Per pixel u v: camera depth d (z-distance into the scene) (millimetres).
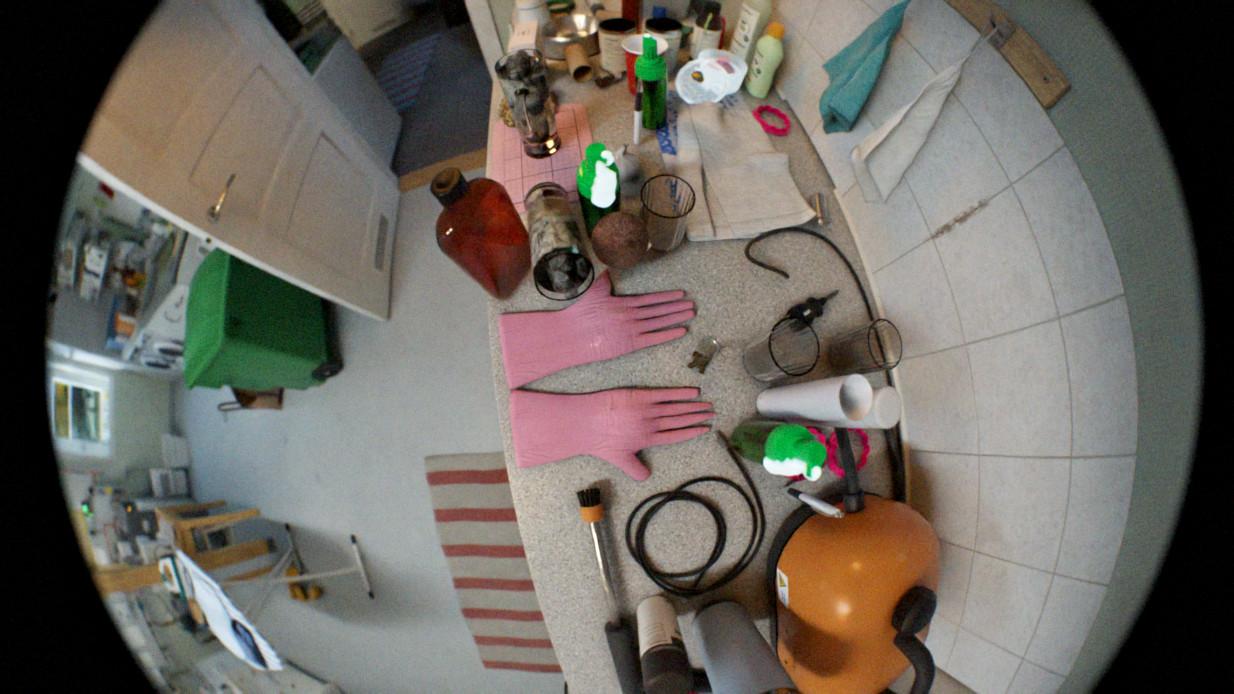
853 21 261
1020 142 122
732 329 436
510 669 1050
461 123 1582
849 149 412
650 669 226
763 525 384
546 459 394
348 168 1012
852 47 271
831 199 481
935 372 338
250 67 301
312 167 785
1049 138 82
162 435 894
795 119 517
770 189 473
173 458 897
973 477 258
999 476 213
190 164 230
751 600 367
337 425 1259
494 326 434
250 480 1156
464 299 1377
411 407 1288
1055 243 120
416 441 1261
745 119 502
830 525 301
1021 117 106
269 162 554
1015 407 198
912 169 301
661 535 387
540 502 393
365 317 1360
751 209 460
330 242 944
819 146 485
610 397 405
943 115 212
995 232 201
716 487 399
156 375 894
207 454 1147
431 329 1351
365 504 1194
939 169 256
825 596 236
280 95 502
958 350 292
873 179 346
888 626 189
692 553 382
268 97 447
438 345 1339
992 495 219
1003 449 212
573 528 388
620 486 399
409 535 1178
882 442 407
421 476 1234
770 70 451
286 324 944
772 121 512
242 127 385
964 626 191
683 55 549
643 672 231
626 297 429
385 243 1342
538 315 425
